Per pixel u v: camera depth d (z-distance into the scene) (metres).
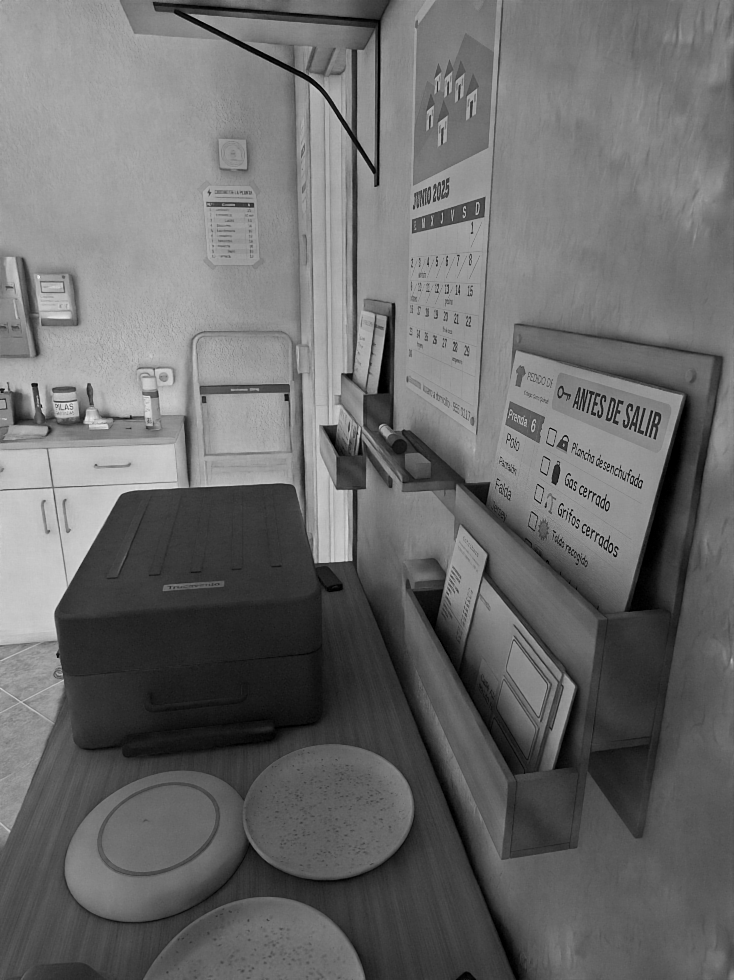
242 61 2.490
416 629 0.597
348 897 0.704
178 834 0.756
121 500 1.296
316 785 0.848
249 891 0.710
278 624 0.908
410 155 0.908
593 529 0.419
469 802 0.789
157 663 0.892
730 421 0.329
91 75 2.415
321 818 0.796
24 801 0.830
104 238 2.584
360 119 1.254
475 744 0.445
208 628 0.891
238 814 0.787
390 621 1.210
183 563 1.011
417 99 0.854
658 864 0.410
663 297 0.377
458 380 0.746
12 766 1.980
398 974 0.626
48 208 2.518
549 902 0.575
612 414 0.408
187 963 0.626
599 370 0.438
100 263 2.608
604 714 0.387
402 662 1.125
